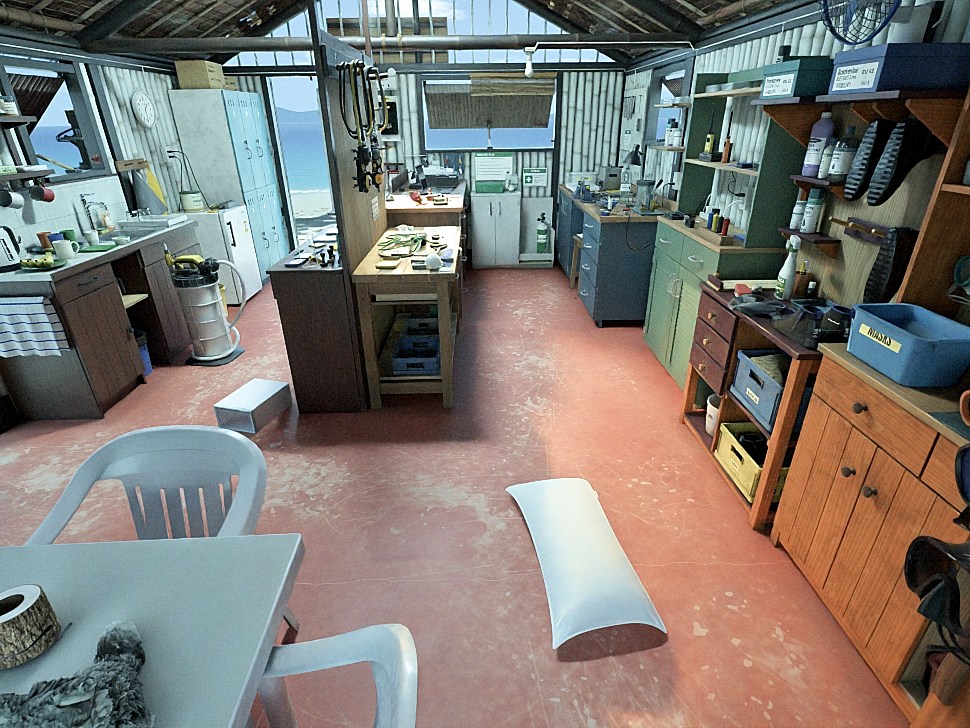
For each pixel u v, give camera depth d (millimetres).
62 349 2751
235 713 783
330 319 2733
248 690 828
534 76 5162
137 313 3438
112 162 3737
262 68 5126
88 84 3516
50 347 2686
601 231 3805
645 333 3702
